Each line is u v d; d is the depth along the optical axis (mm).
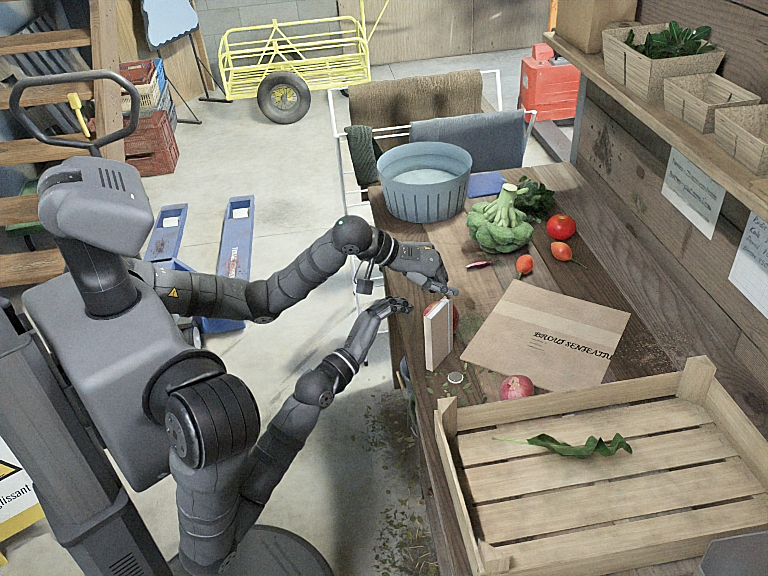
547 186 1824
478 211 1560
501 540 937
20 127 4024
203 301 1182
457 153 1787
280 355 2575
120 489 996
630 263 1493
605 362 1229
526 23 5475
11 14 4114
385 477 2061
